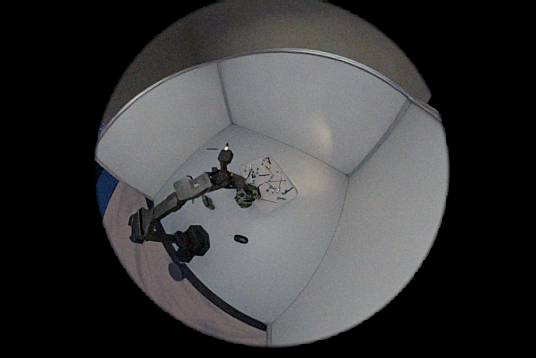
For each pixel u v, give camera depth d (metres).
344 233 0.405
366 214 0.324
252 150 0.864
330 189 0.667
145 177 0.457
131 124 0.233
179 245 0.294
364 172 0.506
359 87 0.292
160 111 0.401
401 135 0.219
